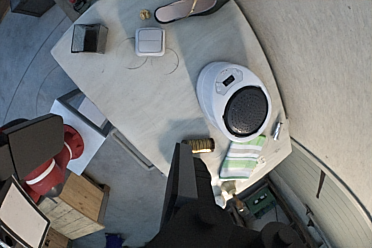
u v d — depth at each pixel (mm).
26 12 629
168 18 350
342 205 365
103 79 432
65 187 1183
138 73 438
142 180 1740
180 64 438
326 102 349
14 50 910
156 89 465
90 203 1328
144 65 430
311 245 830
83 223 1218
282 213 1724
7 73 990
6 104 1131
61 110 621
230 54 433
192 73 453
